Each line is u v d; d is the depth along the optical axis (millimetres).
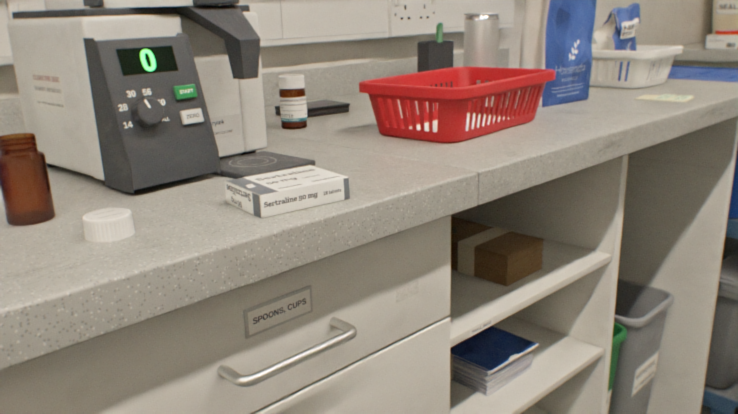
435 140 888
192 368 569
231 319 587
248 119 813
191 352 565
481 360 1064
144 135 671
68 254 514
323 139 937
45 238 554
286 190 596
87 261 498
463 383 1083
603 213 1124
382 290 716
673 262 1565
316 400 680
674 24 2451
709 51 2261
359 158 812
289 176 643
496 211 1284
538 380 1088
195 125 712
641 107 1118
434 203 690
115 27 672
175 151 693
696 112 1102
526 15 1141
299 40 1274
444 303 797
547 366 1129
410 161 788
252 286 595
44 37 710
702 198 1485
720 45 2279
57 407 495
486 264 1032
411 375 781
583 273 1074
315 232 585
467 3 1583
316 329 660
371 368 729
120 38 678
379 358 735
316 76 1349
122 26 677
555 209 1189
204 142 718
